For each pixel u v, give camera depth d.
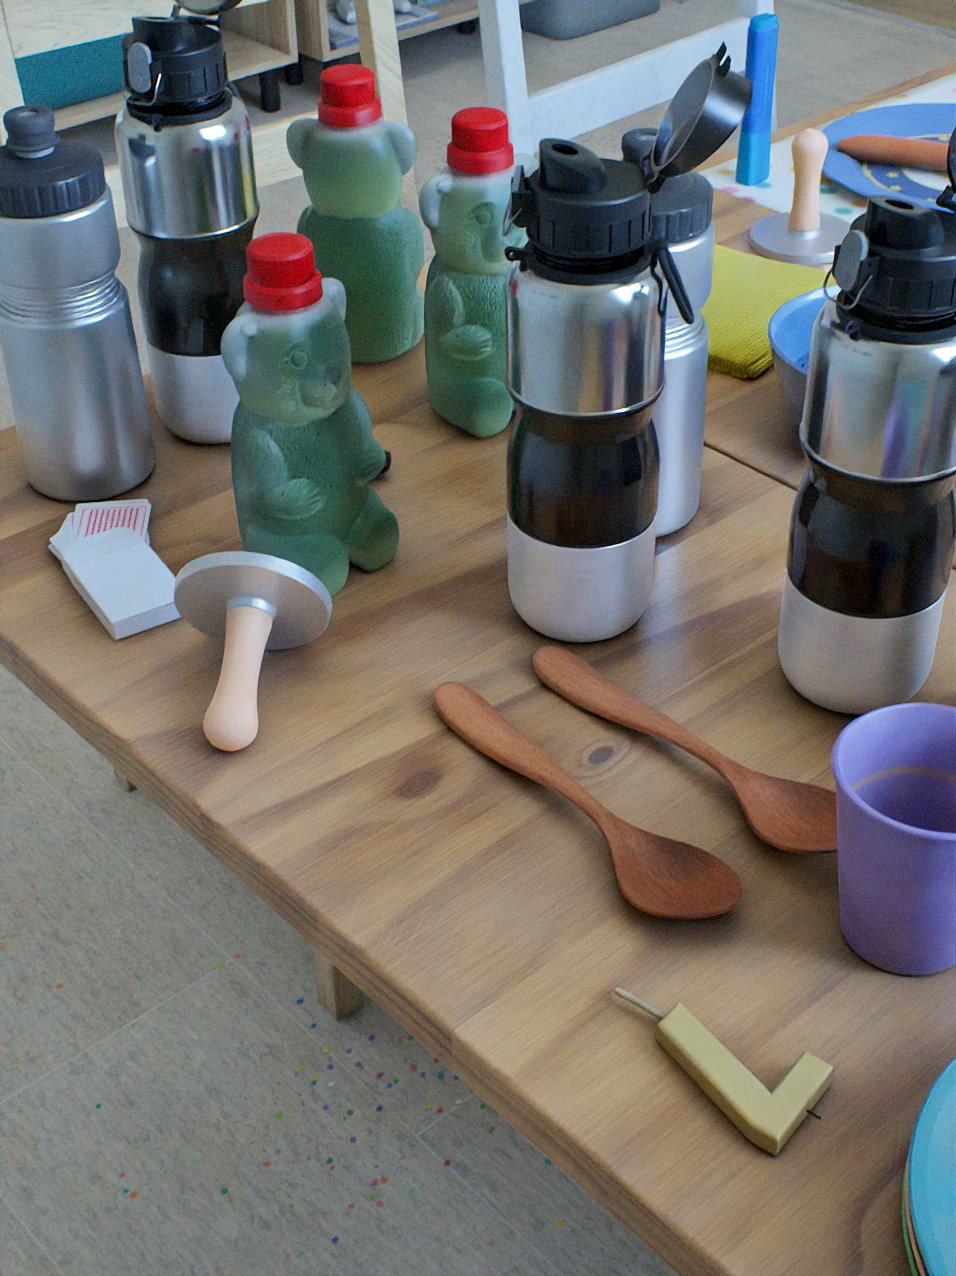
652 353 0.757
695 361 0.868
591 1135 0.615
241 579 0.796
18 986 1.662
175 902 1.750
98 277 0.892
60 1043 1.605
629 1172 0.602
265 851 0.734
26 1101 1.552
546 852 0.731
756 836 0.737
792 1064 0.639
